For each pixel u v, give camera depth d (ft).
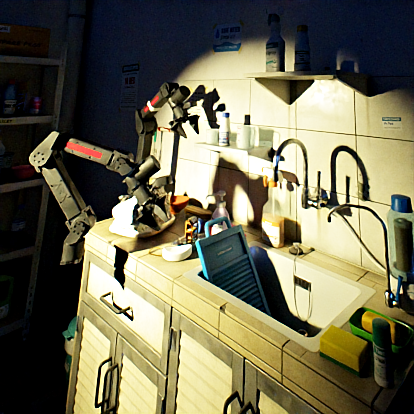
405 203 3.175
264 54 5.025
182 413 3.173
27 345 6.753
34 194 8.223
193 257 3.869
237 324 2.859
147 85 6.963
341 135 4.048
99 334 4.180
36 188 8.259
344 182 3.956
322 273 3.583
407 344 2.516
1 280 6.846
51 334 7.028
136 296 3.836
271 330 2.735
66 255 3.751
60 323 7.339
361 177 3.836
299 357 2.482
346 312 2.970
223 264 3.763
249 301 3.692
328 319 3.474
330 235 3.992
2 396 5.683
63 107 8.392
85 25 9.285
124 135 7.269
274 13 4.191
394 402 2.185
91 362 4.205
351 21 4.177
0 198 7.770
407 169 3.542
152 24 7.143
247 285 3.784
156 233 4.416
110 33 8.304
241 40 5.376
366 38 4.024
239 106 5.185
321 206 3.796
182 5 6.537
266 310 3.743
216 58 5.707
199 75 5.939
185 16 6.429
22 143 8.124
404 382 2.315
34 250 6.994
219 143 4.774
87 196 7.917
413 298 3.003
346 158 3.974
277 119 4.686
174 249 3.873
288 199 4.414
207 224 3.882
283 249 4.086
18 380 5.975
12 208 7.910
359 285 3.380
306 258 3.883
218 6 5.846
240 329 2.834
